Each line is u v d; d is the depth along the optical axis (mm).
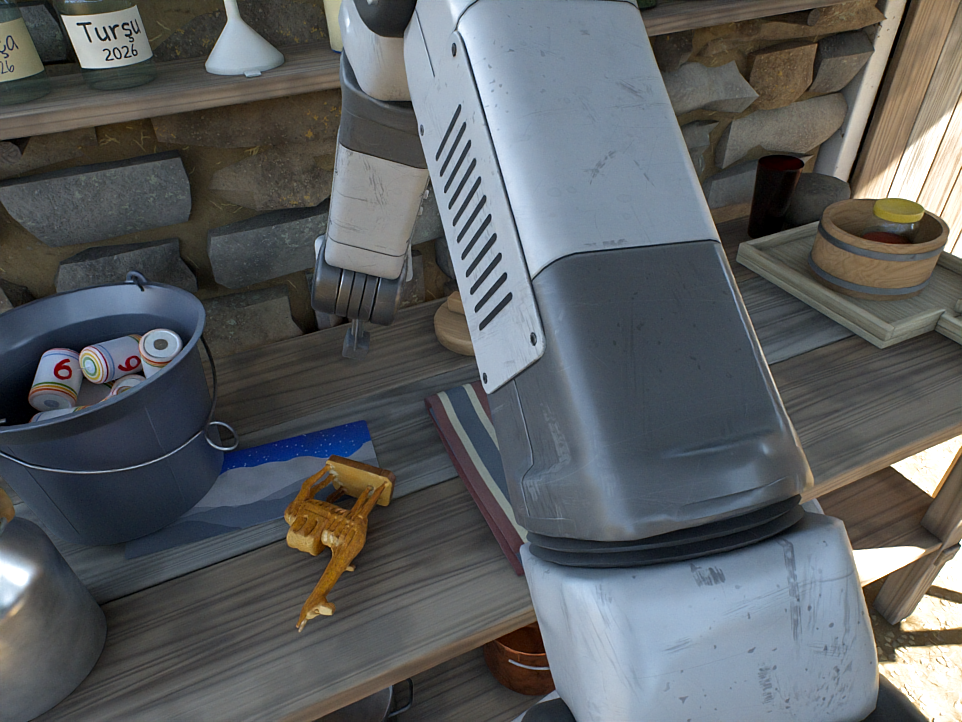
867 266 1125
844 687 180
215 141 1001
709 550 175
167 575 794
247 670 695
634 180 210
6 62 733
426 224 1248
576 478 185
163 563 808
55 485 743
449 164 240
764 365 205
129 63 778
